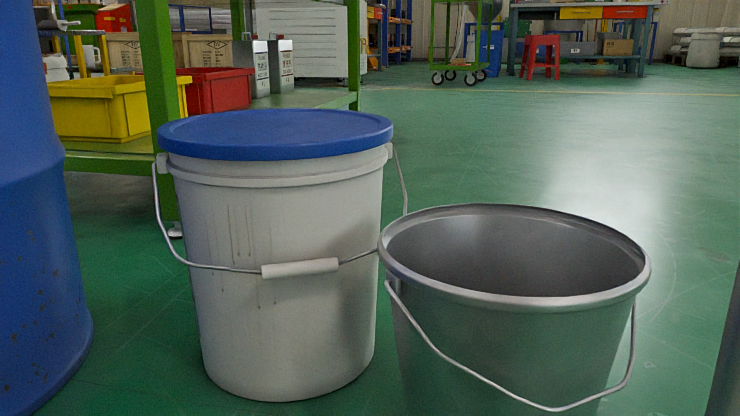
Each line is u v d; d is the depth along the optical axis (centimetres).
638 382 75.7
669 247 123.2
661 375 77.2
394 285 51.9
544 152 222.0
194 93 179.8
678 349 83.5
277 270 62.6
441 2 488.7
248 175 60.9
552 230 67.9
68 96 138.8
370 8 633.3
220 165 61.2
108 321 92.6
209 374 76.5
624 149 226.9
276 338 68.4
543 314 45.8
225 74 187.0
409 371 57.1
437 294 47.9
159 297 101.0
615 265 60.1
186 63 574.2
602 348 49.8
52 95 139.9
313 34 488.4
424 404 56.3
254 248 64.1
